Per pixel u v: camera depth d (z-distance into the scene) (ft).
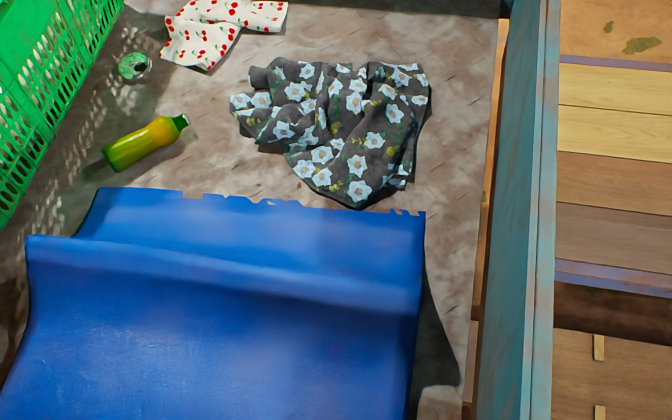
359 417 2.536
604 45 6.597
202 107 3.636
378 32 3.820
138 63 3.793
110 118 3.657
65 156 3.537
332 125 3.408
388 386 2.599
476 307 5.214
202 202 3.277
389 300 2.535
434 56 3.678
